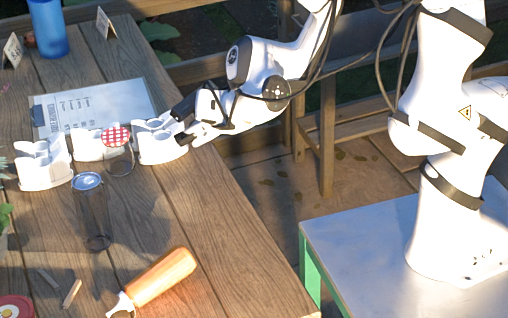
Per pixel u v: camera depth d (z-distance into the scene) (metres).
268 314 1.601
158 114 2.177
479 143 1.455
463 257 1.586
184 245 1.768
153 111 2.181
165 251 1.756
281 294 1.641
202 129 1.782
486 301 1.567
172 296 1.651
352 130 3.082
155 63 2.389
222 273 1.696
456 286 1.600
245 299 1.635
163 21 4.446
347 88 3.843
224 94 1.714
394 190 3.146
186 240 1.780
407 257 1.657
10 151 2.075
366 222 1.758
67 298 1.648
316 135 3.068
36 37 2.413
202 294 1.652
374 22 2.798
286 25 3.050
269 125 3.349
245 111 1.640
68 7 2.767
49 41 2.400
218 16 4.480
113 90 2.273
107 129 1.954
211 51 4.166
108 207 1.882
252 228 1.801
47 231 1.827
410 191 3.135
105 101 2.230
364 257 1.674
